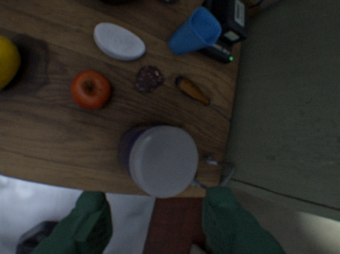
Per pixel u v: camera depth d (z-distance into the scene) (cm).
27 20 22.1
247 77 44.5
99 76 23.9
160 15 34.7
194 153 25.1
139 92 32.4
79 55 26.9
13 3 20.5
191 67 38.7
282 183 29.9
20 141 22.3
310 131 27.8
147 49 33.3
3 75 17.2
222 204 8.7
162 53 35.0
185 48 32.3
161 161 22.4
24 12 21.7
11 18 20.7
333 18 26.0
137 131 26.1
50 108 24.7
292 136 30.7
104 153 29.1
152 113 33.8
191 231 149.6
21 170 22.2
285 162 30.6
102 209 8.5
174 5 36.6
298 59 32.5
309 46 30.6
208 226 8.7
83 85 22.6
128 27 31.2
